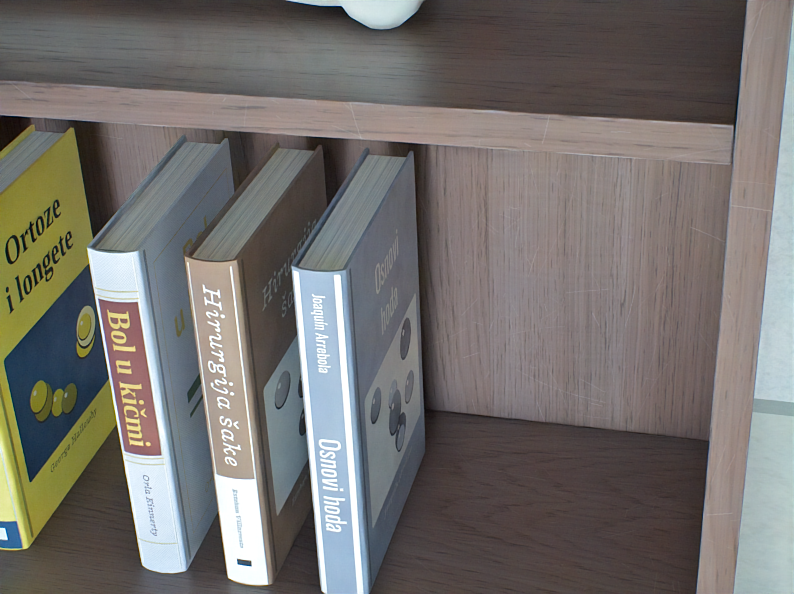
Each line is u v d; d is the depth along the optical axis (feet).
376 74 2.137
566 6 2.360
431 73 2.131
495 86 2.078
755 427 3.382
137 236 2.716
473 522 3.134
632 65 2.125
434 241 3.268
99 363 3.385
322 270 2.553
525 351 3.358
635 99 2.015
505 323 3.332
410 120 2.041
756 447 3.409
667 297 3.191
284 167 2.953
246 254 2.644
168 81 2.147
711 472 2.195
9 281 2.935
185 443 2.966
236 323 2.662
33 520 3.134
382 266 2.804
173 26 2.356
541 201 3.148
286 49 2.243
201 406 3.041
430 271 3.311
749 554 3.575
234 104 2.100
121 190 3.412
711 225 3.076
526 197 3.152
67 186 3.146
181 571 3.035
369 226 2.691
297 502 3.097
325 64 2.181
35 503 3.135
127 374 2.778
